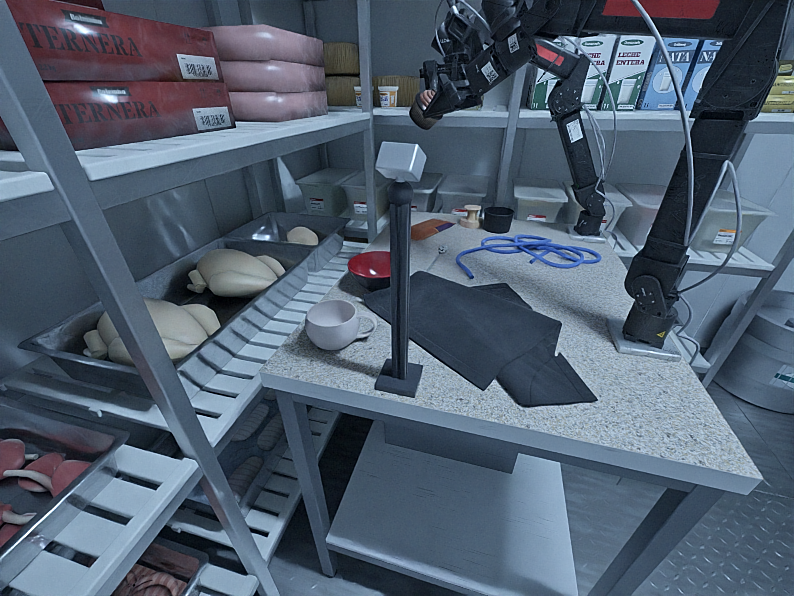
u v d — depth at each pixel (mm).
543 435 436
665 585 919
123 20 424
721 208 1099
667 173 1451
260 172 1357
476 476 945
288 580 929
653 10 413
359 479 938
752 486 390
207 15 1006
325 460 1229
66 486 464
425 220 1128
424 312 656
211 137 510
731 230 1116
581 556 976
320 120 773
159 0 880
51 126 297
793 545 999
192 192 1057
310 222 1211
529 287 748
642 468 420
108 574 406
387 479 938
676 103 1109
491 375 503
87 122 404
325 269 1080
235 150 519
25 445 541
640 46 974
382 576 936
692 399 479
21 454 508
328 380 511
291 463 966
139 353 414
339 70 1302
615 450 417
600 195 912
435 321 630
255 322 764
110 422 904
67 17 371
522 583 741
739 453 408
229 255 877
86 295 807
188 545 1001
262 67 688
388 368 515
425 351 567
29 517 423
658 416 454
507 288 735
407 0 1378
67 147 310
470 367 524
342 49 1275
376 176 1503
